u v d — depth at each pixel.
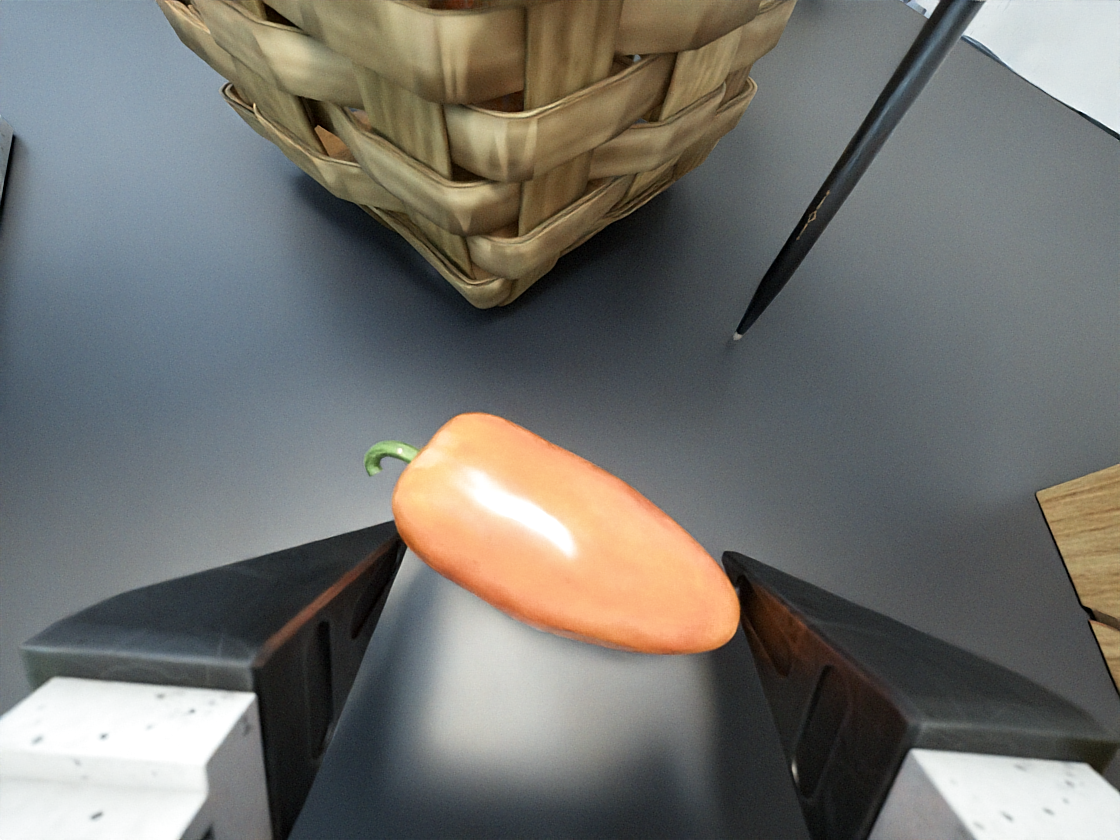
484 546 0.082
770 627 0.090
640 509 0.090
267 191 0.214
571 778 0.119
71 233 0.190
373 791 0.114
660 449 0.168
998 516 0.168
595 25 0.108
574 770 0.120
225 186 0.212
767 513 0.160
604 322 0.195
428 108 0.111
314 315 0.182
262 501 0.145
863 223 0.246
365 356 0.175
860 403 0.187
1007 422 0.190
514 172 0.118
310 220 0.207
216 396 0.161
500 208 0.132
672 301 0.205
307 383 0.167
